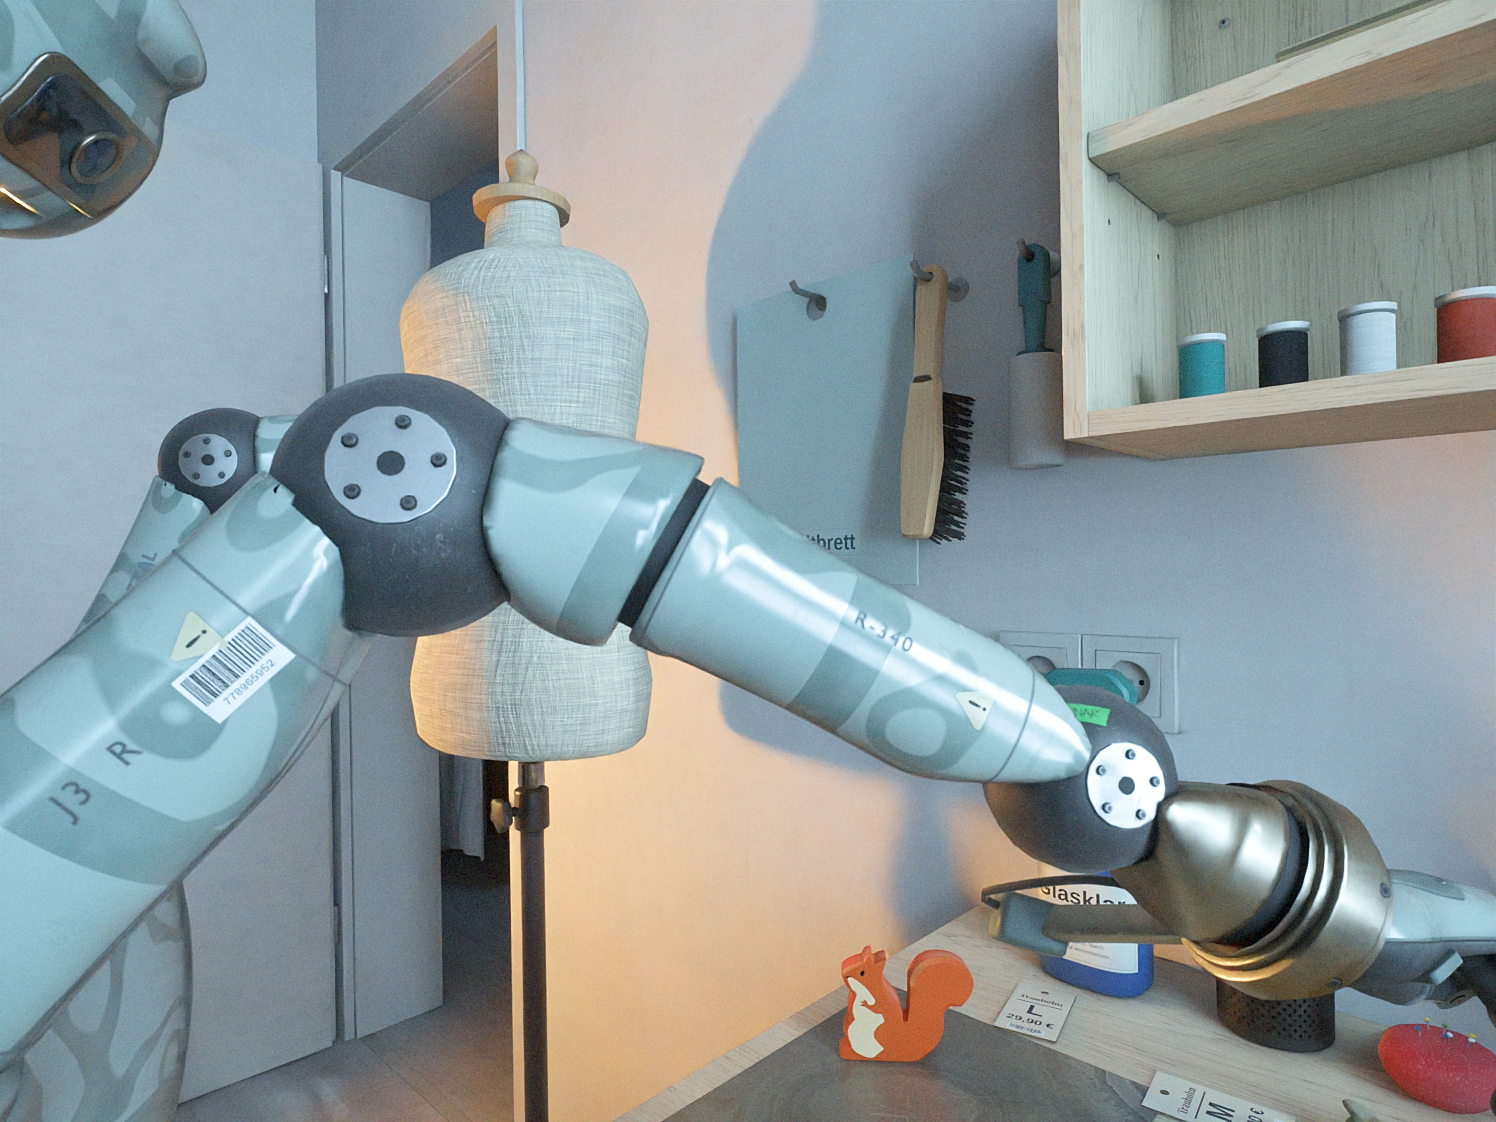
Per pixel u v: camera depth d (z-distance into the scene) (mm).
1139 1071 589
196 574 200
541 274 884
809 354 1028
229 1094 1862
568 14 1395
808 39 1044
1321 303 672
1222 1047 616
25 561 1656
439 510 210
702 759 1191
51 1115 275
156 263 1808
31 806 180
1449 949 261
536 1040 1018
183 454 489
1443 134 587
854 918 1010
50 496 1683
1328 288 669
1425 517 637
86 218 370
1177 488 757
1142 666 768
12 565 1643
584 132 1368
